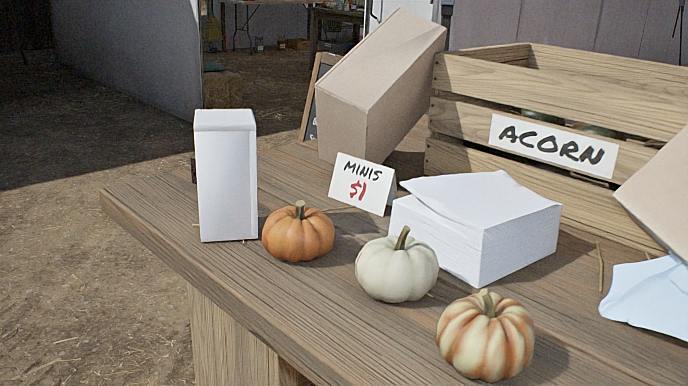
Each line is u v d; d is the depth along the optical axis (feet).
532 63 3.699
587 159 2.562
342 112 2.769
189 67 13.978
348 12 20.199
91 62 18.830
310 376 1.800
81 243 8.358
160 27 14.573
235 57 24.840
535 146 2.735
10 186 10.249
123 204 2.722
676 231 1.831
